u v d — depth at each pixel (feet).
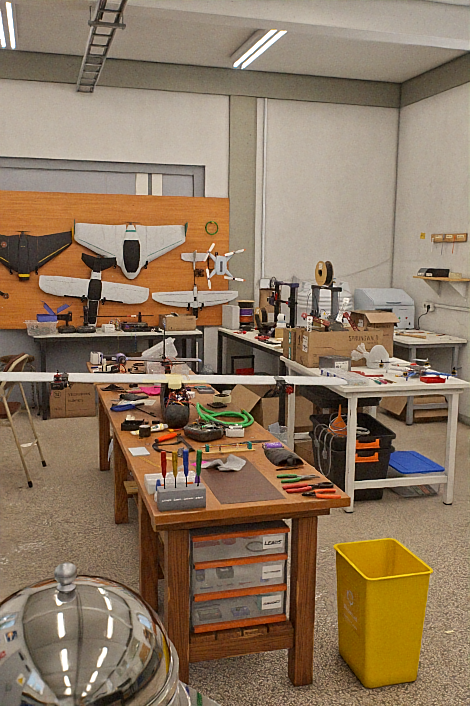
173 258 22.004
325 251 23.501
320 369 14.641
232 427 9.712
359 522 12.833
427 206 21.985
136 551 11.488
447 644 8.880
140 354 22.125
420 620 7.956
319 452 14.516
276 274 23.146
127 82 20.900
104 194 21.153
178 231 21.725
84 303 21.456
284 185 22.783
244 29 17.811
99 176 21.353
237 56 19.654
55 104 20.533
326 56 20.195
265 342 18.775
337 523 12.773
